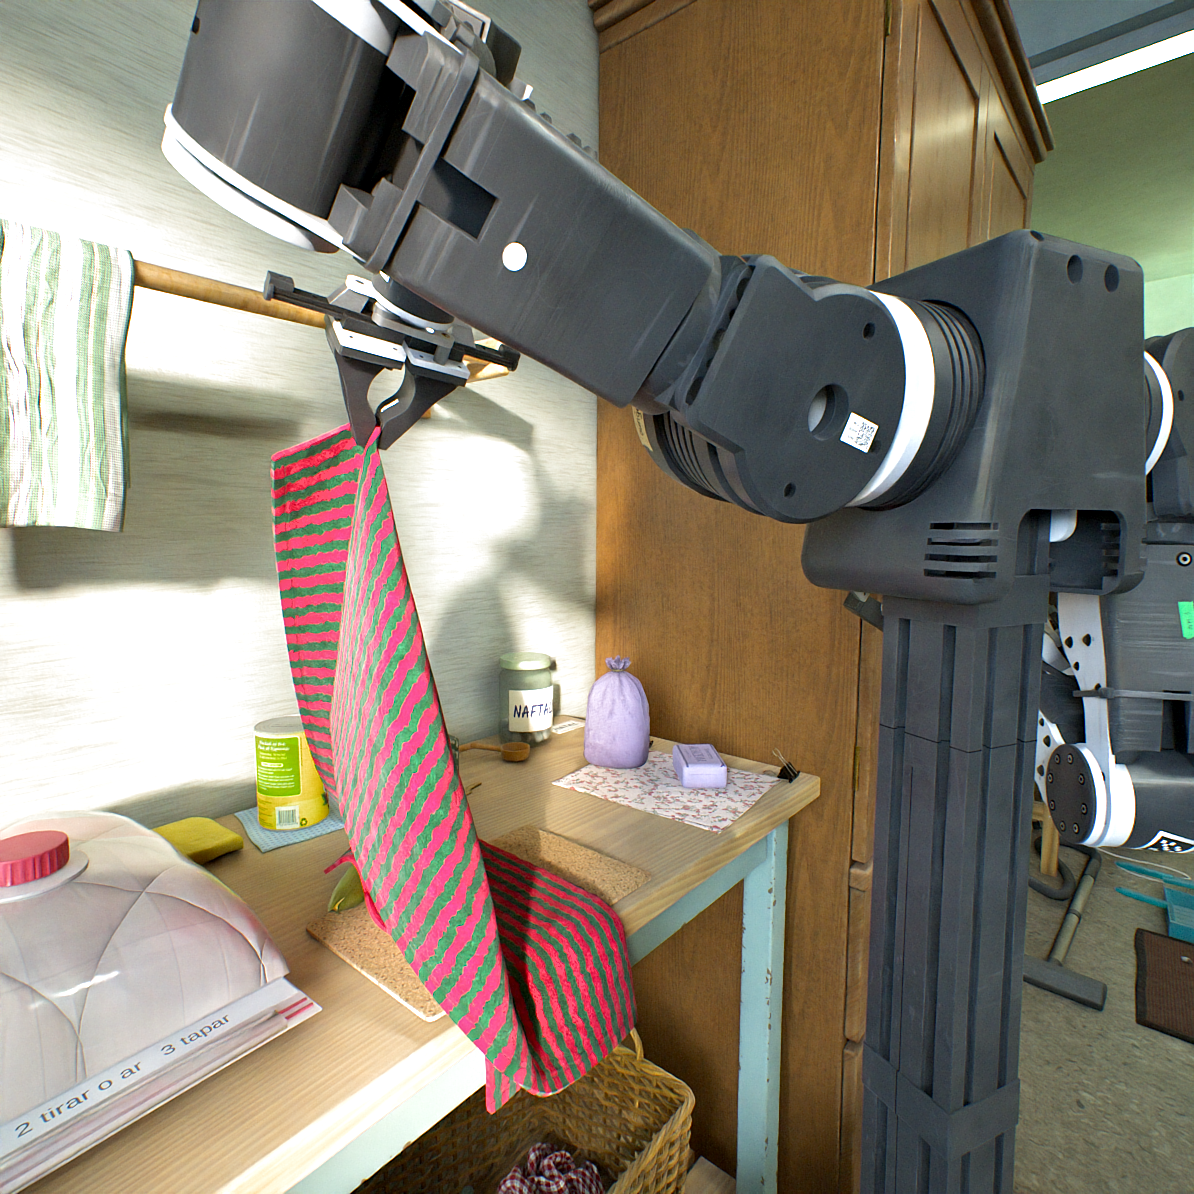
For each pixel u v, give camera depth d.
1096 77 2.311
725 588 1.137
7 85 0.639
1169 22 2.144
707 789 0.900
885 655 0.429
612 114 1.220
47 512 0.544
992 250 0.338
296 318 0.682
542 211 0.229
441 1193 0.972
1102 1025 1.717
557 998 0.527
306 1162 0.395
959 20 1.114
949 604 0.387
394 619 0.473
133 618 0.738
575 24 1.187
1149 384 0.397
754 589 1.104
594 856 0.714
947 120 1.109
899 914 0.426
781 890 0.949
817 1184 1.099
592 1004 0.543
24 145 0.650
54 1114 0.380
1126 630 0.425
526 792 0.892
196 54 0.203
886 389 0.310
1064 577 0.429
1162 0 2.098
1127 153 3.433
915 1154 0.422
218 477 0.794
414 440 0.993
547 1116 1.145
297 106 0.204
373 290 0.440
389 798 0.466
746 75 1.057
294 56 0.198
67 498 0.548
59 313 0.536
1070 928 2.060
